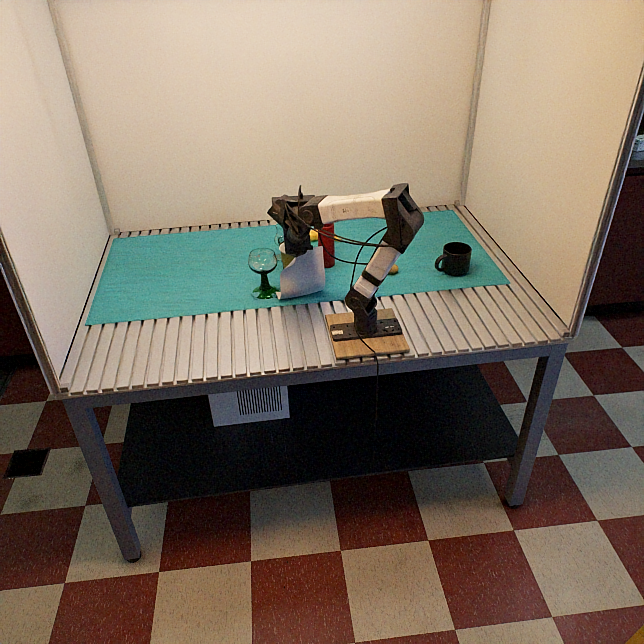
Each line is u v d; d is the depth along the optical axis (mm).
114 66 1890
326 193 2252
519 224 1882
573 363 2721
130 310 1774
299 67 1973
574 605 1777
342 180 2231
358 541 1976
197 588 1852
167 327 1717
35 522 2071
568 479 2169
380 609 1781
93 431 1573
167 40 1869
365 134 2140
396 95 2074
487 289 1825
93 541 2002
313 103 2049
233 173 2153
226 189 2185
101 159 2055
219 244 2118
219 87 1973
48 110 1654
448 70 2049
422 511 2069
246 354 1601
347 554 1937
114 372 1533
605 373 2657
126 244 2137
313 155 2157
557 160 1613
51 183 1616
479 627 1729
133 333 1676
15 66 1441
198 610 1793
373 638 1710
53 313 1528
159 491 1879
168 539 2001
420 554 1930
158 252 2079
